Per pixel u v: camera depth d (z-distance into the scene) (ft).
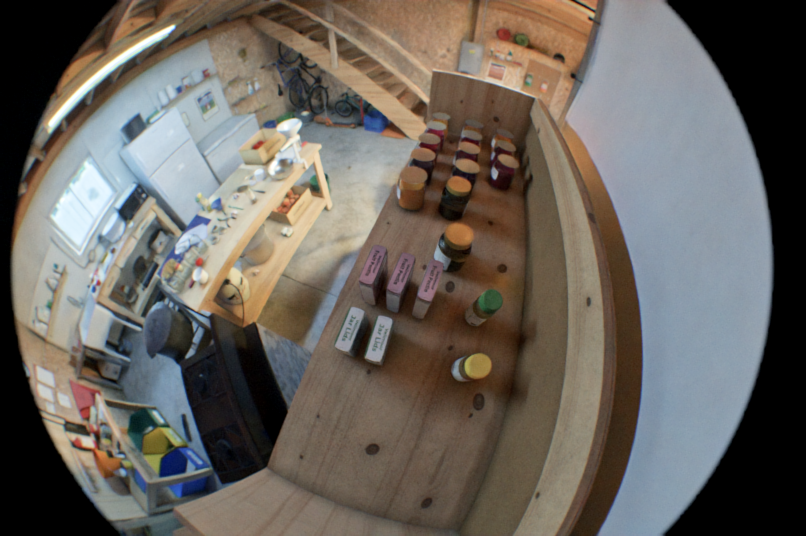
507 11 5.248
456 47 8.139
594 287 0.690
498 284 1.561
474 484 0.896
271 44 8.463
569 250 0.954
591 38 0.848
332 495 0.866
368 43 9.111
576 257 0.876
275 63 8.831
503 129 2.211
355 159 10.411
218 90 7.344
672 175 0.492
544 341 1.047
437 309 1.473
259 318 6.483
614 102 0.953
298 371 4.285
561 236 1.161
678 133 0.361
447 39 7.872
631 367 0.640
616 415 0.593
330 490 0.884
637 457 0.314
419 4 6.362
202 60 5.324
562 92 7.724
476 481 0.906
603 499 0.315
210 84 6.667
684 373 0.290
